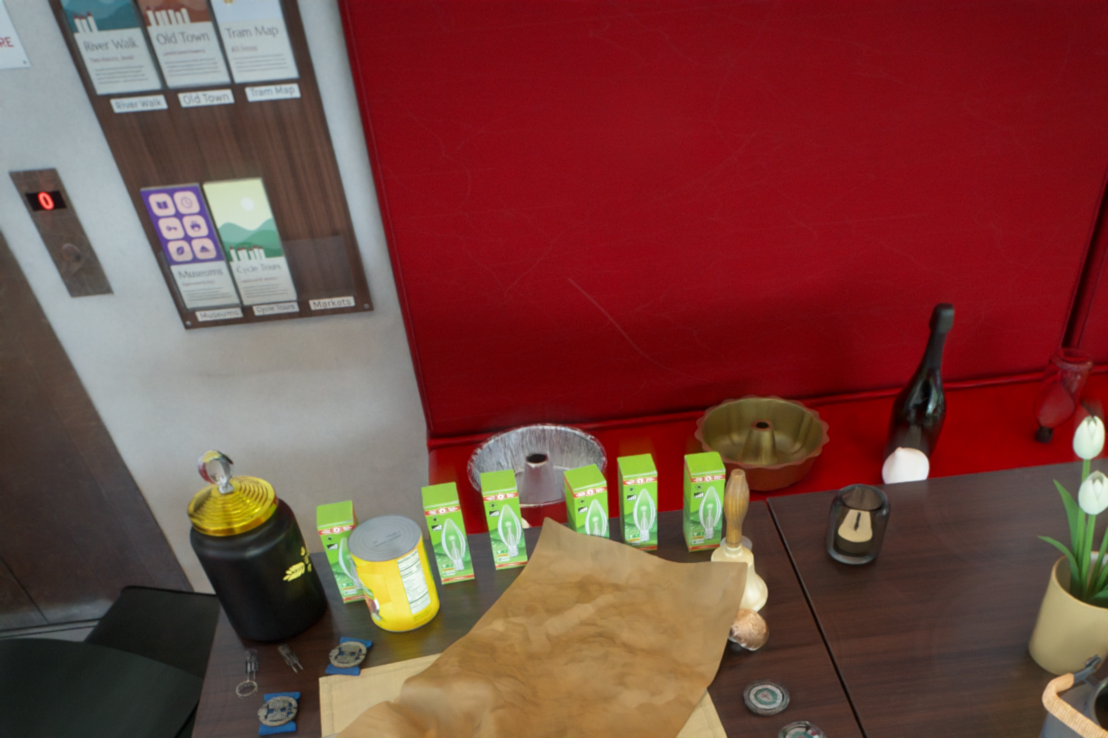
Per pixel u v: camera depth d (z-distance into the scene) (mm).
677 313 1705
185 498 2073
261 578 902
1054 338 1844
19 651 1448
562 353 1727
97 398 1866
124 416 1904
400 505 2169
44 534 2318
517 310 1664
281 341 1831
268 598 922
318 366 1881
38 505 2252
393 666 939
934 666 912
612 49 1423
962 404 1832
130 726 1374
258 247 1661
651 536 1030
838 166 1575
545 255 1608
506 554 1020
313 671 940
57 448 2103
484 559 1049
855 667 915
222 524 862
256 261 1677
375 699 909
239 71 1454
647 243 1616
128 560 2366
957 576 999
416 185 1512
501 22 1383
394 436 2028
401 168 1494
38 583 2429
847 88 1500
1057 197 1662
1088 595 865
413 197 1523
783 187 1585
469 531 1620
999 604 967
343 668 932
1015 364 1870
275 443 2000
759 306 1717
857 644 936
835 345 1789
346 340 1848
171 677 1444
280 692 922
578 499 962
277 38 1431
